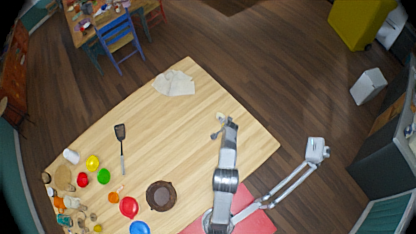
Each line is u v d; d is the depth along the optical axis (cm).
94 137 120.2
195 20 292.3
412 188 100.5
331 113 218.9
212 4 312.4
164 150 116.2
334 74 244.6
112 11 202.3
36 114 230.6
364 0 188.1
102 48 257.2
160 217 99.7
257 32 277.6
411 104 116.6
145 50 267.4
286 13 302.6
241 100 228.2
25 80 252.4
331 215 168.6
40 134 215.4
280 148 203.3
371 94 199.5
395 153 112.8
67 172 108.3
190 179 108.8
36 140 211.4
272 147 115.3
